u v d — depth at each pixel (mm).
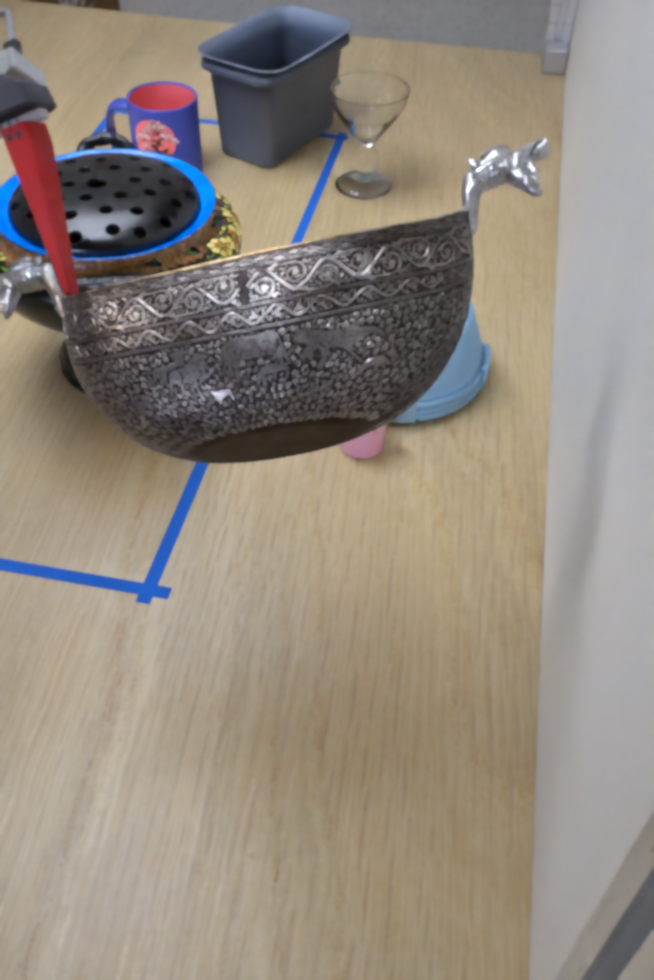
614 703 456
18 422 917
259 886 612
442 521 840
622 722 434
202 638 746
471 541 825
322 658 736
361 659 736
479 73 1528
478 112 1428
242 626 755
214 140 1343
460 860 628
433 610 771
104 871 617
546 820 598
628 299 594
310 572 796
